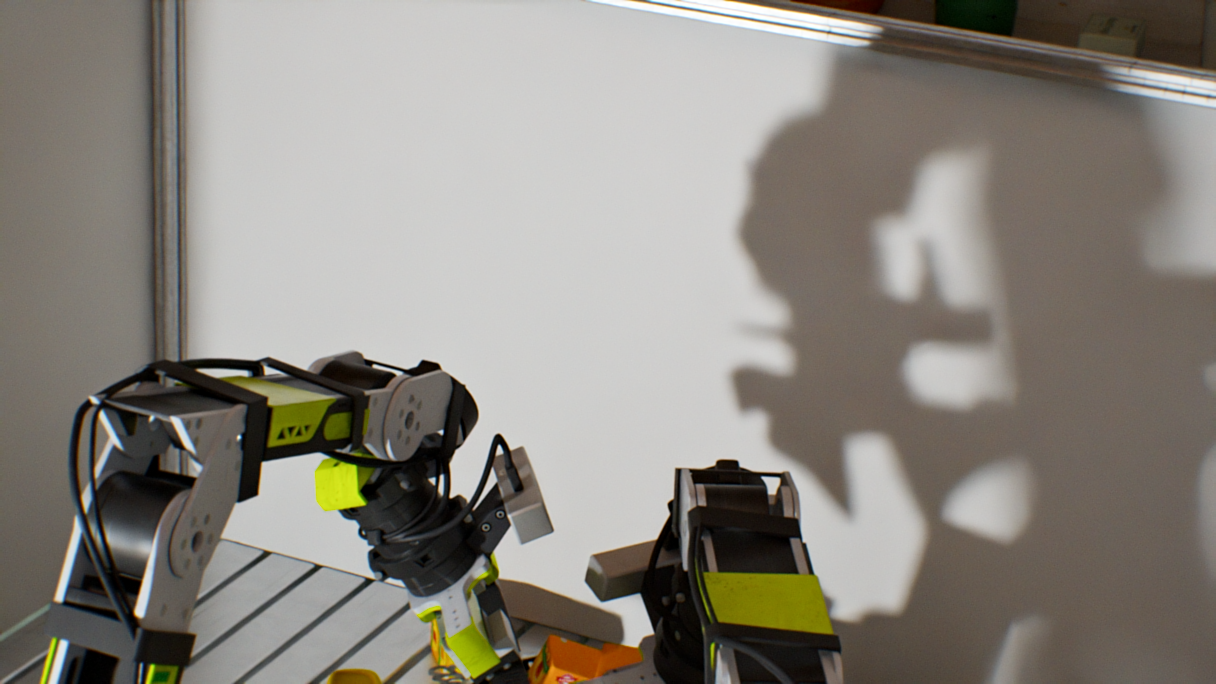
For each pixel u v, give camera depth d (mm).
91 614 1497
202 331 2359
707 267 2124
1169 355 1982
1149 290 1972
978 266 2024
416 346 2267
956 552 2109
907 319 2064
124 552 1505
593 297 2177
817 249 2077
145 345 2346
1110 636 2075
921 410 2083
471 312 2232
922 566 2126
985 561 2101
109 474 1529
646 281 2151
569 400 2218
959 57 1957
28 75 2110
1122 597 2060
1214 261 1944
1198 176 1929
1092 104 1946
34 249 2165
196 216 2322
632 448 2207
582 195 2151
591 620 2279
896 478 2111
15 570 2233
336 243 2268
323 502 1770
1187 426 1993
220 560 2383
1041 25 2798
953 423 2075
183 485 1575
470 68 2158
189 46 2268
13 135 2108
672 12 2044
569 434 2229
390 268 2253
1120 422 2015
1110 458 2028
